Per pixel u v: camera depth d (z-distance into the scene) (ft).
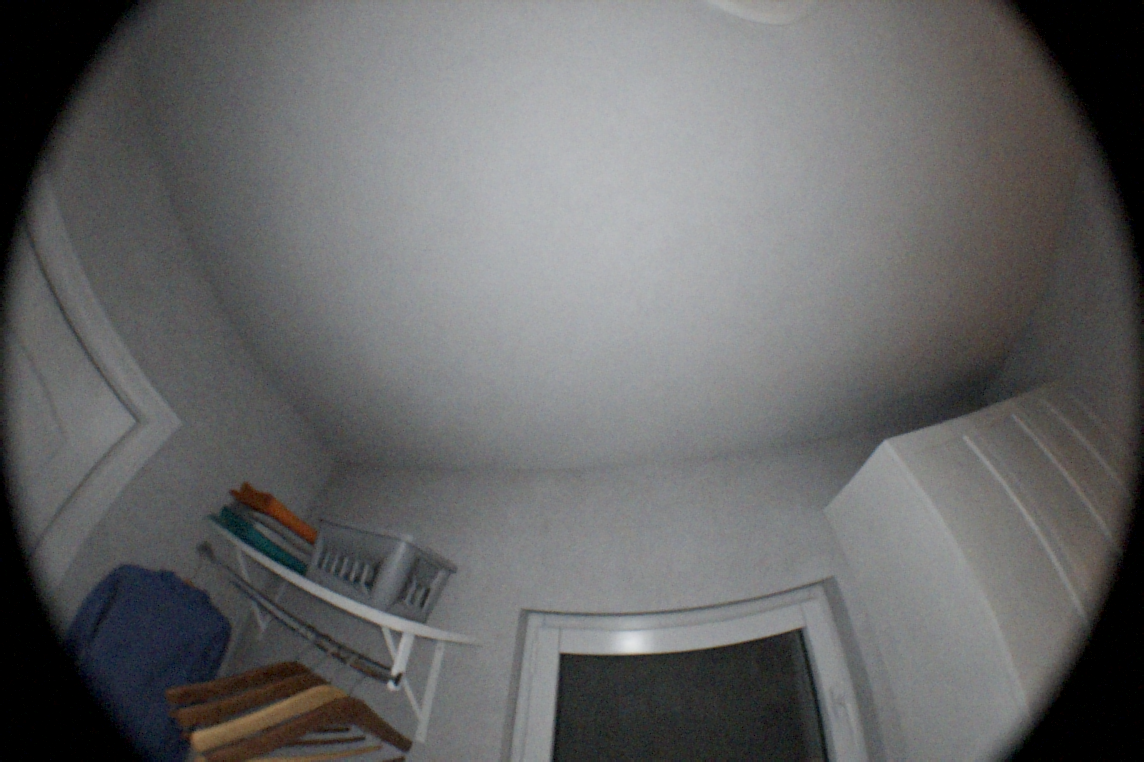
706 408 2.350
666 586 1.855
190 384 1.511
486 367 2.201
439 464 3.184
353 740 0.718
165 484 1.092
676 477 2.669
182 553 1.060
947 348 1.666
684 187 1.331
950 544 0.680
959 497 0.811
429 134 1.181
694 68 0.920
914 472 1.064
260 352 2.248
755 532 2.020
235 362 2.074
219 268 1.579
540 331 1.974
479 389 2.354
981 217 0.851
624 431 2.579
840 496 1.752
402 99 1.036
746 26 0.714
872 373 1.977
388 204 1.423
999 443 0.845
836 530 1.740
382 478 3.190
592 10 0.771
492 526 2.533
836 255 1.417
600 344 2.014
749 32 0.732
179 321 1.376
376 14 0.675
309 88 0.872
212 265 1.548
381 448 3.115
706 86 0.972
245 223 1.362
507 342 2.045
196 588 1.012
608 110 1.112
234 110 0.785
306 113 0.971
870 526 1.359
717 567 1.877
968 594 0.460
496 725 1.130
